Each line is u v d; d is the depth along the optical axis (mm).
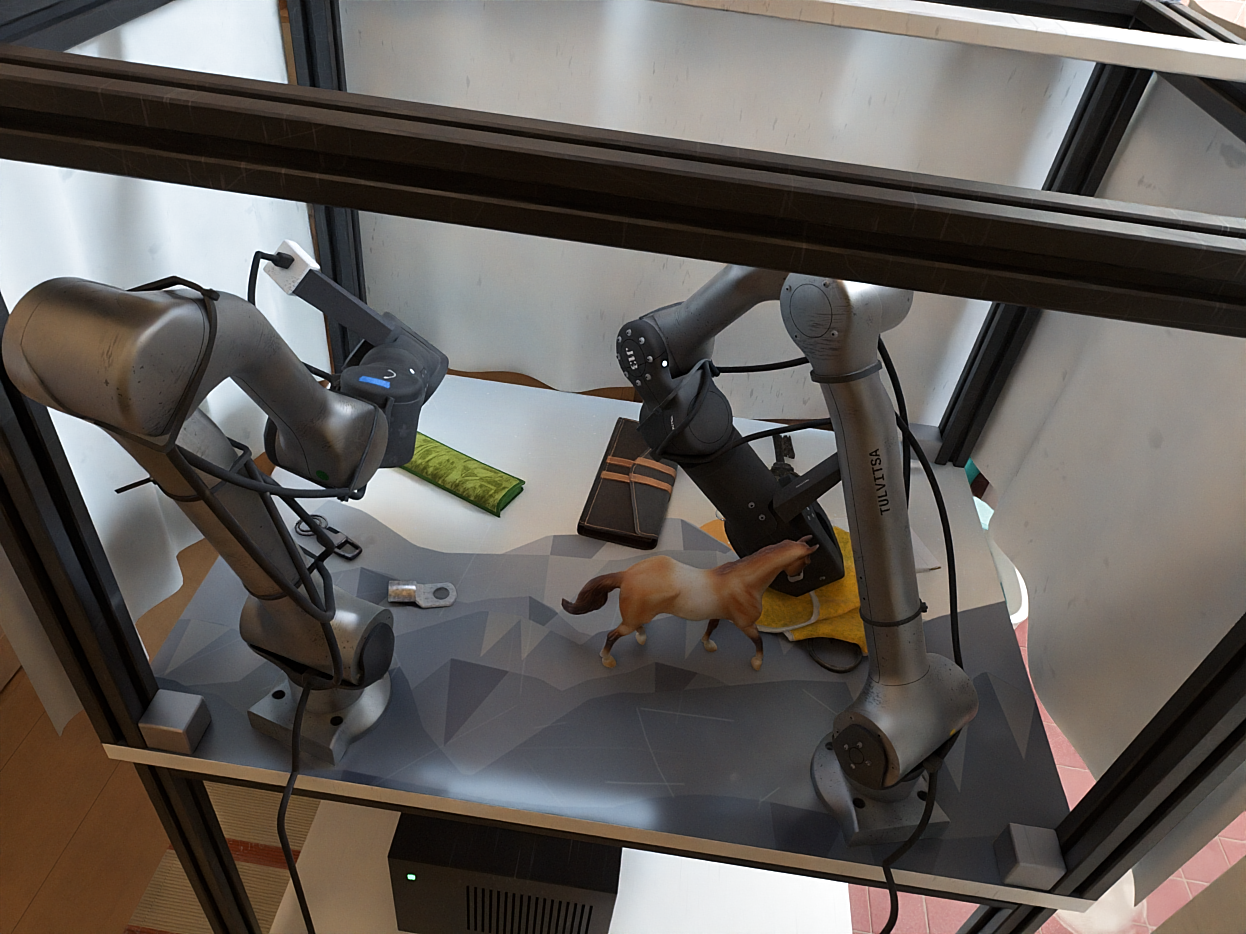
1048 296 389
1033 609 949
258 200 943
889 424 630
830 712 838
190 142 397
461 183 395
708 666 865
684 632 895
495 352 1194
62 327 406
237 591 878
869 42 888
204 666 808
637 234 392
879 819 728
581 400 1182
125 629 681
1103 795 670
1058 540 929
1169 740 616
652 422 815
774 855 734
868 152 962
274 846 1522
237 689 793
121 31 661
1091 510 868
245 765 738
